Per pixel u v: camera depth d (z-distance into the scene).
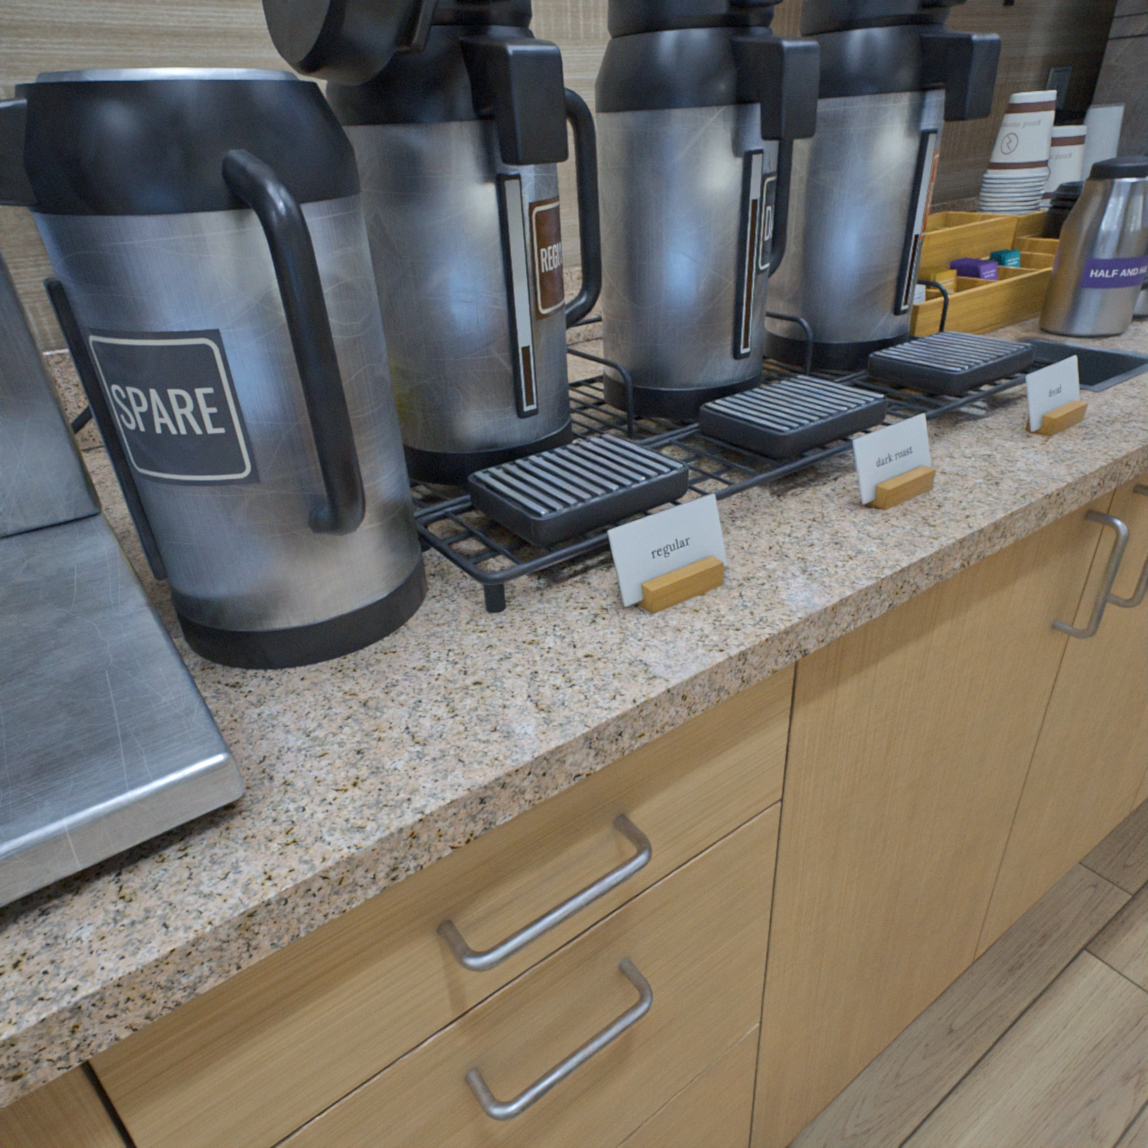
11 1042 0.302
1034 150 1.262
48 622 0.472
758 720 0.585
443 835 0.394
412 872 0.391
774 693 0.584
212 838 0.376
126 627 0.463
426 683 0.470
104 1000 0.318
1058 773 1.074
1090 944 1.312
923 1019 1.215
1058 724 0.996
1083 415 0.784
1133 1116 1.101
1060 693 0.956
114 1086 0.374
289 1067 0.435
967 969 1.281
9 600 0.496
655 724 0.462
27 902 0.351
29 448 0.560
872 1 0.733
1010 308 1.098
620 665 0.477
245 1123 0.432
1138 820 1.524
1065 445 0.738
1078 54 1.615
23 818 0.338
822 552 0.586
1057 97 1.616
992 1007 1.228
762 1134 0.921
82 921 0.341
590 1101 0.651
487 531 0.592
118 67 0.764
